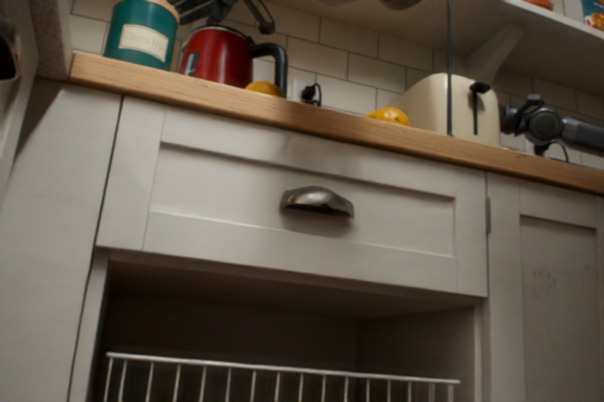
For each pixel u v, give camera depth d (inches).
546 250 32.32
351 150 29.38
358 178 29.08
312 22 51.26
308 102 47.17
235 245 25.94
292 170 28.27
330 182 28.81
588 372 31.13
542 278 31.70
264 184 27.56
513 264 30.89
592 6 53.30
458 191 30.95
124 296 39.10
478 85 37.50
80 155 24.75
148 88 26.09
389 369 38.28
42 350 22.21
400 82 52.80
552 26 50.03
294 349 42.11
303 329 42.74
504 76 57.44
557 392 30.07
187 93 26.67
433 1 48.29
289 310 41.43
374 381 38.21
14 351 21.82
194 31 37.79
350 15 51.14
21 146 24.00
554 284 31.88
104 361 37.57
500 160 31.96
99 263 24.54
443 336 32.69
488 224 30.84
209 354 39.97
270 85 31.02
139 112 26.09
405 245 29.30
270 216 27.22
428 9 49.41
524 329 30.39
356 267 27.70
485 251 30.50
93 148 25.03
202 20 45.55
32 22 20.69
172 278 29.13
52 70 24.35
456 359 31.07
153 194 25.61
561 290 31.94
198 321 40.32
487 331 29.53
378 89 51.75
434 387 32.67
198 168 26.65
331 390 42.23
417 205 30.20
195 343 39.85
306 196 26.73
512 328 29.78
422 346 34.71
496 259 30.60
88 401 27.52
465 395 29.70
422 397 33.71
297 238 27.06
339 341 43.45
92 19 44.29
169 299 40.05
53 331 22.54
